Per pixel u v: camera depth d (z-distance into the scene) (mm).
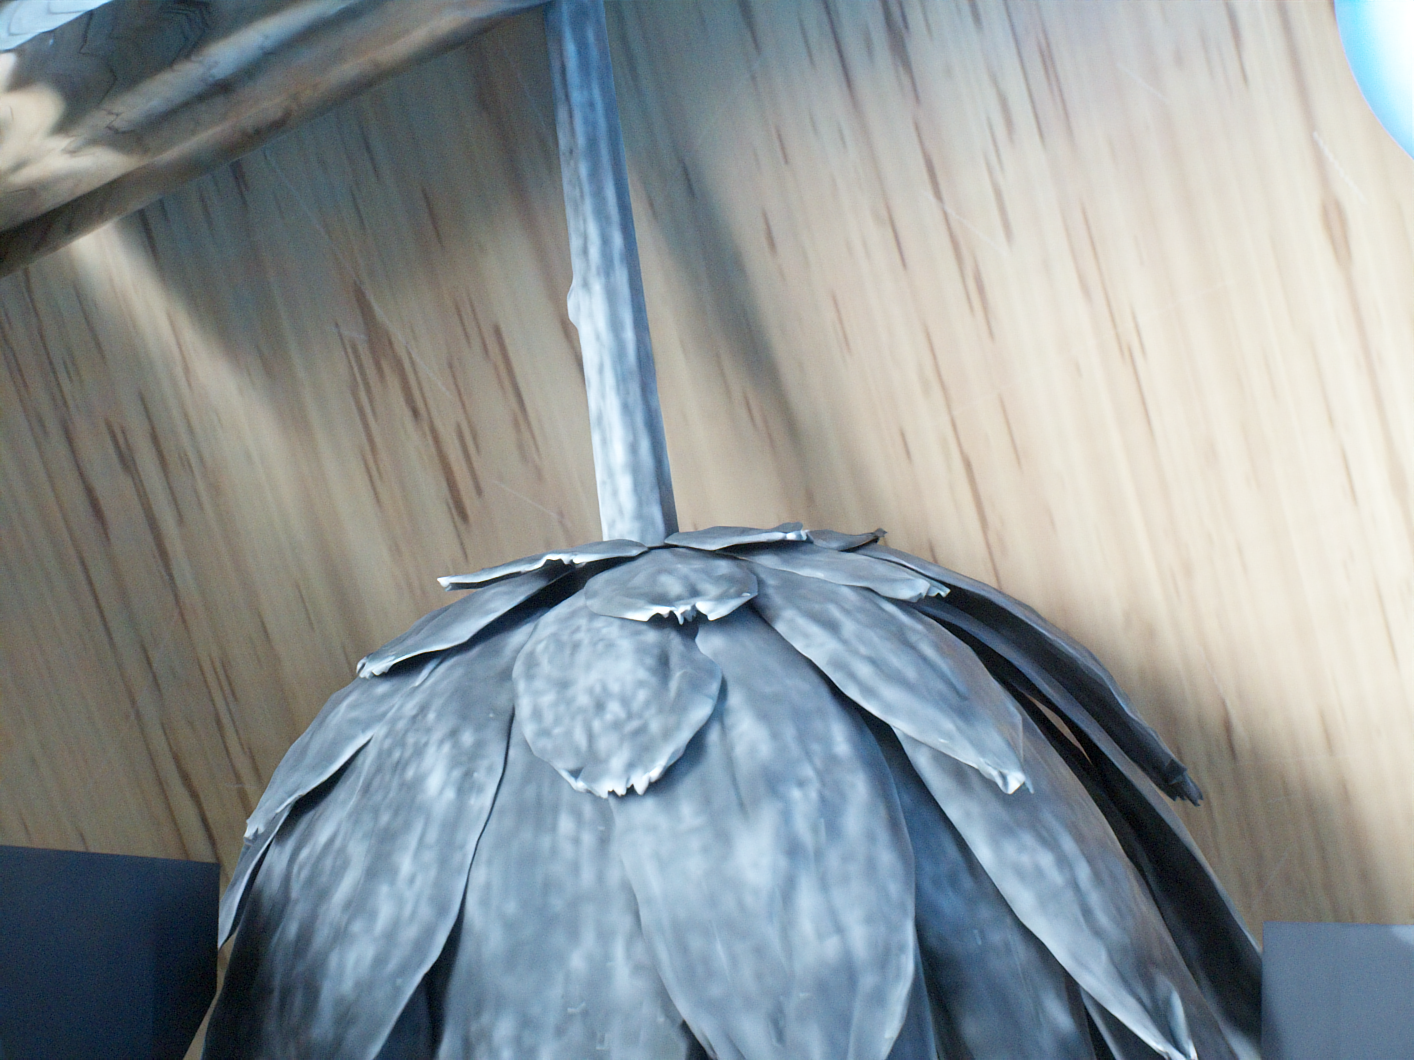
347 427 179
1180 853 132
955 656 123
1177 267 160
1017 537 168
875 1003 99
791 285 167
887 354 167
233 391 181
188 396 182
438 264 174
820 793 108
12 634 193
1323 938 108
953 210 163
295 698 187
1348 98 154
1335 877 169
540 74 168
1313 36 153
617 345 147
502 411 176
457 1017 105
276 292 178
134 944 109
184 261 179
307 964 110
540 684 117
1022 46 158
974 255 163
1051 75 158
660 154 167
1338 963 105
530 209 171
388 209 174
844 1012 98
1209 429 162
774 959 100
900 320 166
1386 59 124
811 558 133
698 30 164
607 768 109
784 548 135
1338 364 159
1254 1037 129
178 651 189
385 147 172
